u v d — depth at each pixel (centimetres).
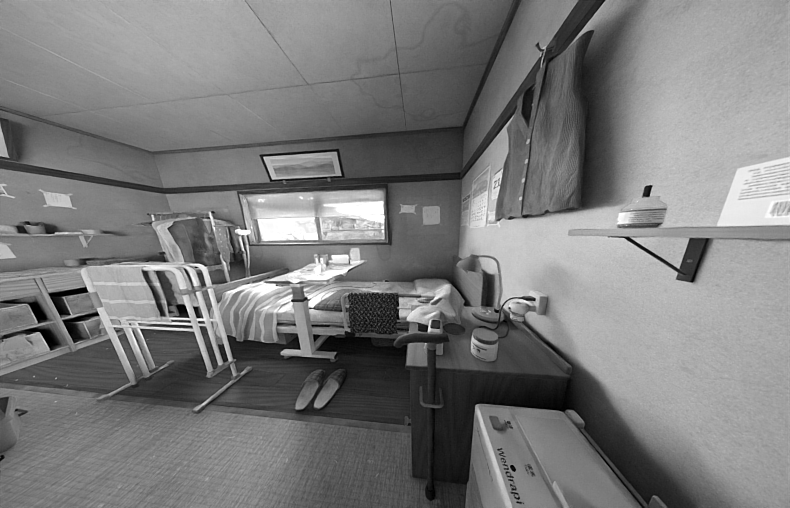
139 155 189.9
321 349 125.8
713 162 25.1
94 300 84.0
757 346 21.9
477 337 49.8
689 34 27.2
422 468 57.5
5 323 107.4
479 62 99.7
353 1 72.7
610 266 38.7
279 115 141.2
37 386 98.2
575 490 26.0
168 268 75.4
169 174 203.3
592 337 42.8
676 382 28.8
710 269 25.4
